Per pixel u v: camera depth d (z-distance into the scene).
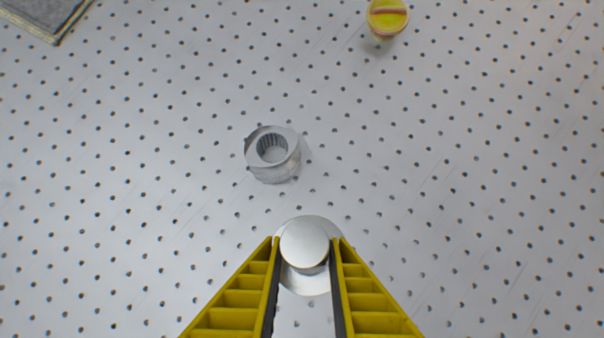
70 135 0.554
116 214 0.525
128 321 0.491
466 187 0.527
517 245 0.507
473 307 0.489
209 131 0.553
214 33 0.592
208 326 0.114
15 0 0.599
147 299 0.497
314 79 0.570
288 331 0.486
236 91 0.567
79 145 0.550
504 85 0.564
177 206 0.527
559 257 0.503
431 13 0.595
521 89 0.562
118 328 0.489
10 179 0.539
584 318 0.484
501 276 0.498
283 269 0.180
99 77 0.584
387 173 0.534
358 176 0.533
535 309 0.487
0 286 0.505
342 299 0.121
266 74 0.573
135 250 0.513
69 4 0.592
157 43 0.589
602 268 0.499
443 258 0.505
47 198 0.532
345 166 0.537
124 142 0.550
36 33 0.592
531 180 0.528
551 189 0.525
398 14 0.547
